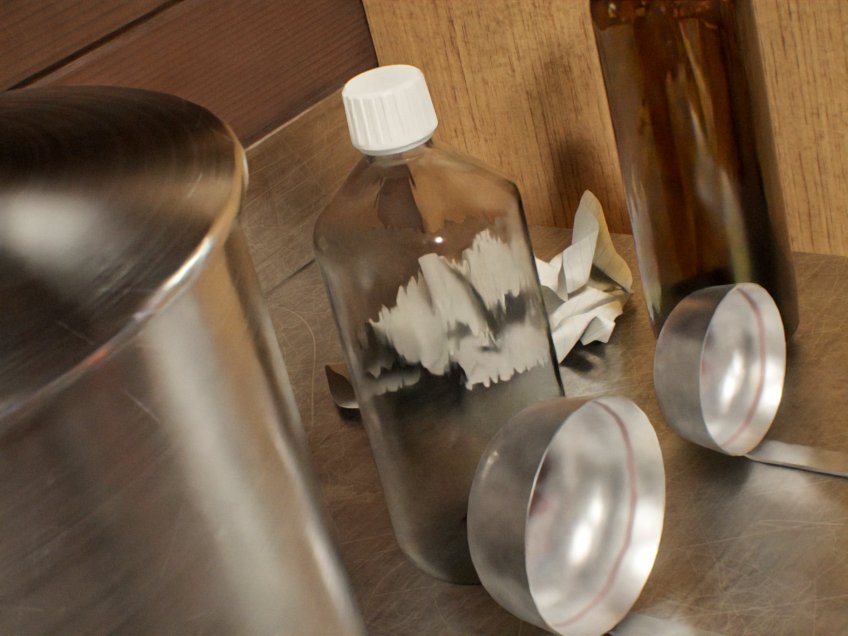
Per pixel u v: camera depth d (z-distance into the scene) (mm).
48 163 437
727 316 788
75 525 367
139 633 385
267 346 445
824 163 953
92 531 371
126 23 957
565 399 663
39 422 357
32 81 917
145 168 432
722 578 700
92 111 484
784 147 964
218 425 406
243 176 430
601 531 711
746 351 793
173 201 413
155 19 976
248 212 1030
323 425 891
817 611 667
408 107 660
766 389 787
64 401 361
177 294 380
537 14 1024
